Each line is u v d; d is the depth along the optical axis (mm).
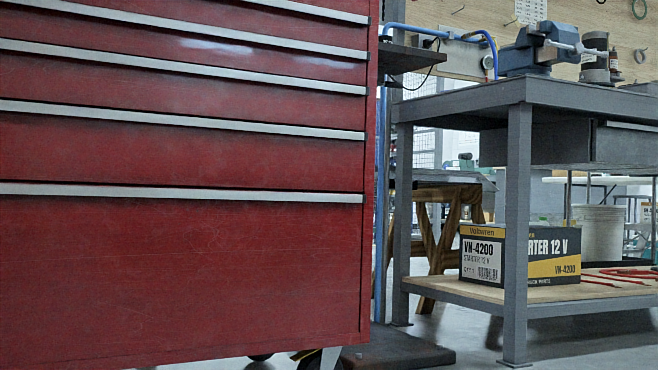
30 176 1132
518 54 2042
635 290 2255
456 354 2019
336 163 1446
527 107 1913
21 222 1125
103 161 1194
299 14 1399
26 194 1129
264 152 1357
